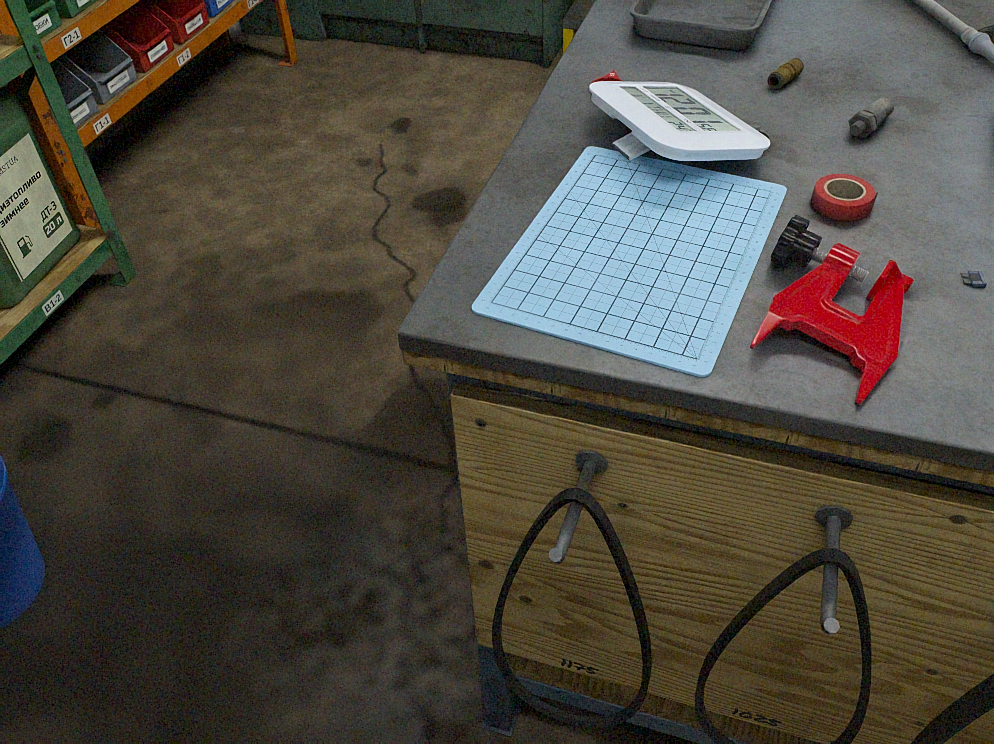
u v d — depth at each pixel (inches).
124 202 98.37
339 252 90.51
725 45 45.04
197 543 66.08
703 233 34.40
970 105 40.63
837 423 27.64
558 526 36.99
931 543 30.65
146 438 73.62
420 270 87.96
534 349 30.36
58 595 63.38
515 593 41.84
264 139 106.78
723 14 47.95
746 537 33.60
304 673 58.52
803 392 28.50
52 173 79.41
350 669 58.60
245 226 94.31
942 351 29.57
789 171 37.40
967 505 29.00
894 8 48.05
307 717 56.44
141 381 78.38
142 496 69.37
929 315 30.82
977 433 27.04
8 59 69.75
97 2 86.23
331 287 86.61
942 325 30.45
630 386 29.37
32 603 63.00
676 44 46.01
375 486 69.23
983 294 31.49
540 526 33.07
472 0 113.70
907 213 35.02
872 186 36.40
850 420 27.59
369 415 74.53
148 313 84.86
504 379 31.22
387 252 90.21
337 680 58.10
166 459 71.94
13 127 74.05
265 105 112.67
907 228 34.34
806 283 30.83
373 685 57.76
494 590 42.26
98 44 91.80
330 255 90.21
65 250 82.21
